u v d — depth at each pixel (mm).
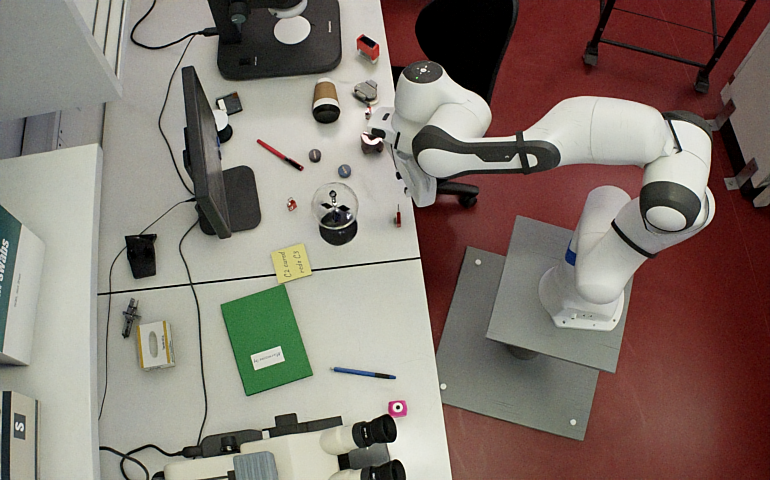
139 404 1396
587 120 1029
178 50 1730
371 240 1524
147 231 1542
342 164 1594
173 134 1635
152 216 1555
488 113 1196
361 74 1686
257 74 1663
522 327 1644
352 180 1578
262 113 1650
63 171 802
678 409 2092
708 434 2056
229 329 1442
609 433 2074
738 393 2102
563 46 2620
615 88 2545
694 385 2119
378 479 917
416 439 1364
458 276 2278
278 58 1672
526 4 2701
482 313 2217
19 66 735
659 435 2064
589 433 2076
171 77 1692
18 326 690
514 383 2130
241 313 1455
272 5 1547
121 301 1481
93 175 798
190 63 1713
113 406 1394
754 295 2227
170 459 1353
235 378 1416
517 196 2381
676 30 2657
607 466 2035
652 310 2219
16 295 689
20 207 785
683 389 2116
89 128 1560
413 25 2663
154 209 1562
